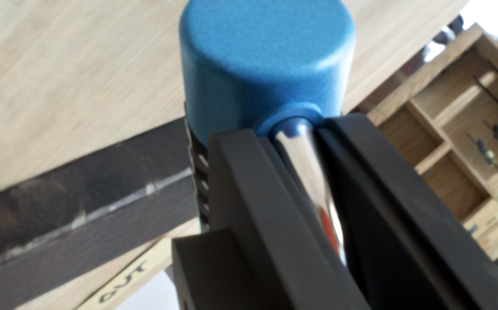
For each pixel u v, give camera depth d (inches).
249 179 2.32
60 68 5.50
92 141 7.09
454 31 91.06
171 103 7.62
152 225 8.15
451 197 96.67
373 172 2.41
